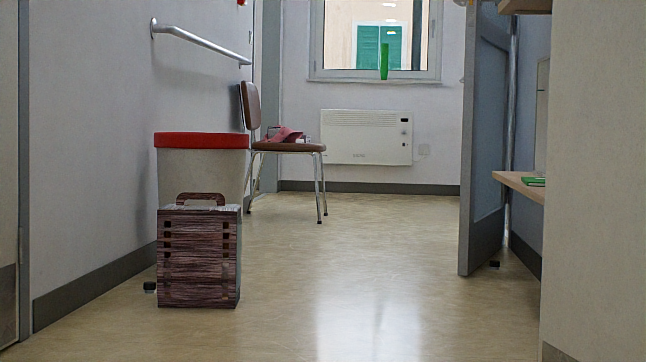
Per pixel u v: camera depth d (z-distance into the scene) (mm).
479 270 3538
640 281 1220
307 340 2345
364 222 5148
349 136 7146
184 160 3192
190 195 2771
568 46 1444
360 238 4434
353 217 5406
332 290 3049
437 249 4105
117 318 2552
